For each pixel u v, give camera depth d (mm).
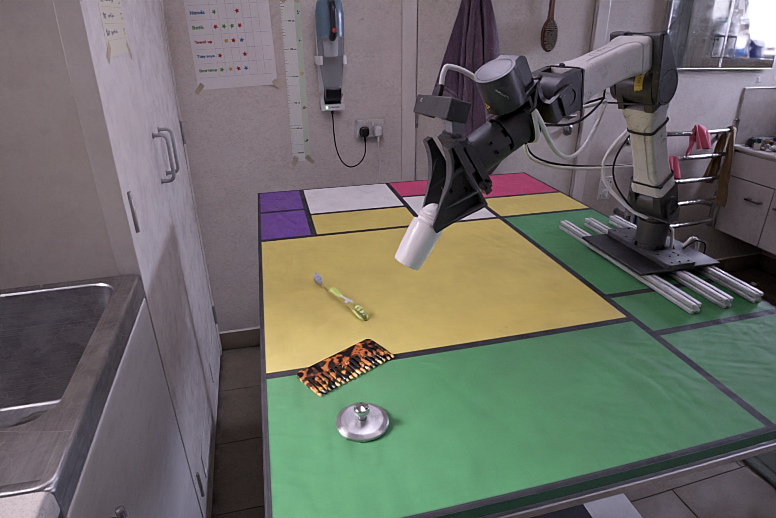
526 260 1059
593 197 2482
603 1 2069
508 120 665
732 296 903
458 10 1951
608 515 1218
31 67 825
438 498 519
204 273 2030
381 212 1350
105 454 699
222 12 1739
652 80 782
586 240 1098
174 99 1745
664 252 1001
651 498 1518
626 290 931
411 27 1917
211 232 2056
